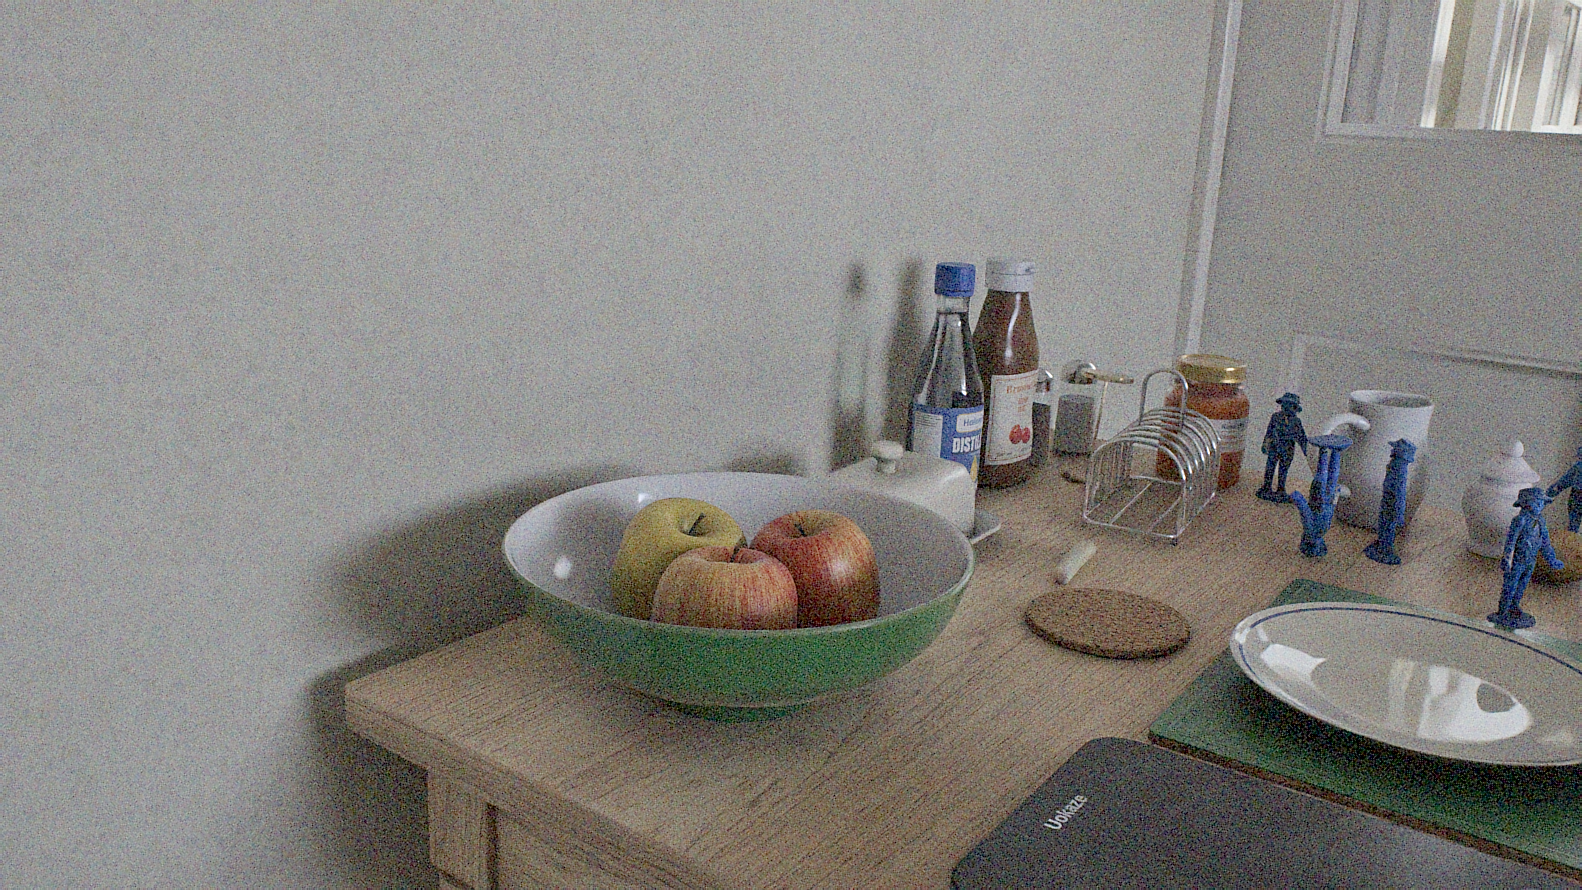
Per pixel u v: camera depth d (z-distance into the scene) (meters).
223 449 0.651
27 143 0.553
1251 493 1.110
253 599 0.681
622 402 0.876
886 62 1.046
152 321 0.610
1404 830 0.565
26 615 0.590
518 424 0.805
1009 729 0.678
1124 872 0.525
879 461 0.908
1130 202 1.487
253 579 0.679
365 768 0.762
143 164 0.593
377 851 0.781
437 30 0.704
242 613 0.678
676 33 0.849
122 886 0.654
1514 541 0.832
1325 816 0.573
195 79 0.604
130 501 0.618
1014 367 1.063
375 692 0.690
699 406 0.942
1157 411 1.062
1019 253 1.294
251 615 0.682
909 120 1.089
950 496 0.915
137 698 0.640
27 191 0.556
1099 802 0.577
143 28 0.581
